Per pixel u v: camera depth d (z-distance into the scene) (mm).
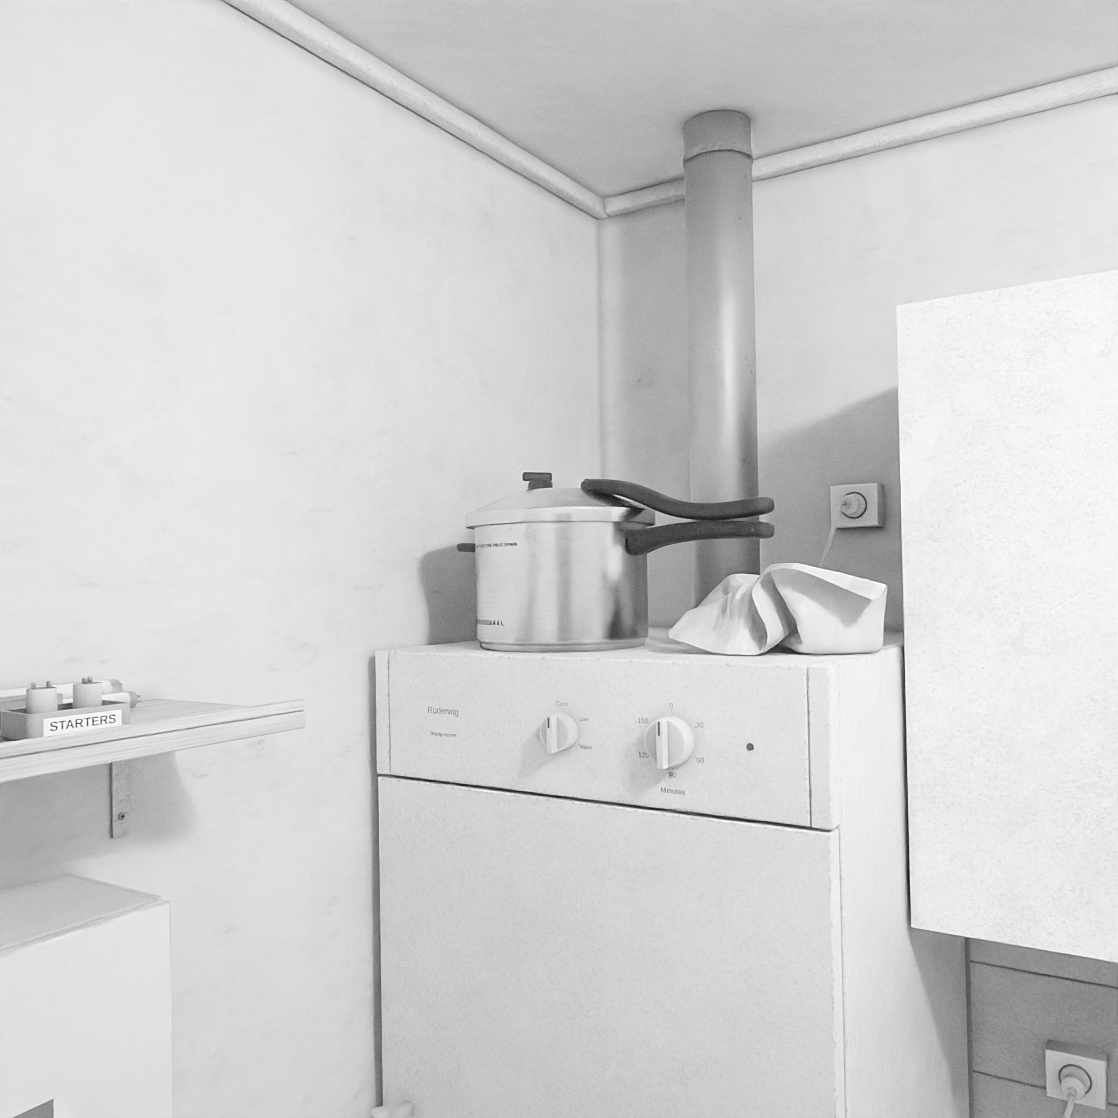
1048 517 1063
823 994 929
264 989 1107
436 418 1384
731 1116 978
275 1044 1118
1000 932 1086
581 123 1456
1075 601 1048
